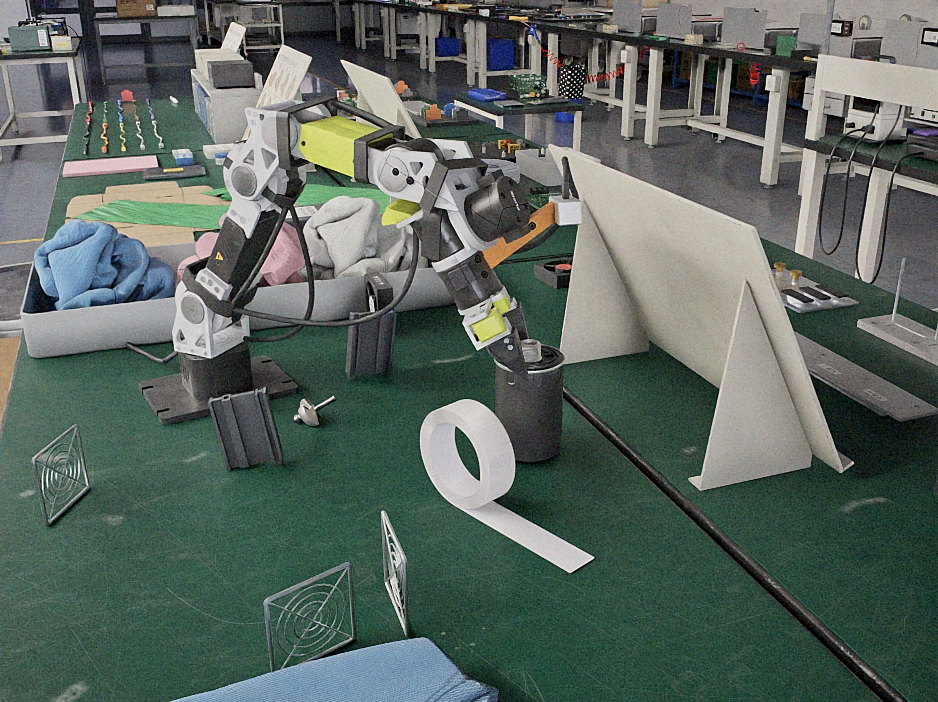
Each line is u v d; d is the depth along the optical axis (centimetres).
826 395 121.5
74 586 85.3
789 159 568.8
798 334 136.5
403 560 75.7
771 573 86.4
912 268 424.0
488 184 94.6
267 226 111.2
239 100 287.2
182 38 1715.4
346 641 77.6
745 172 616.9
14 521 95.3
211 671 75.0
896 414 112.3
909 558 88.3
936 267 425.2
